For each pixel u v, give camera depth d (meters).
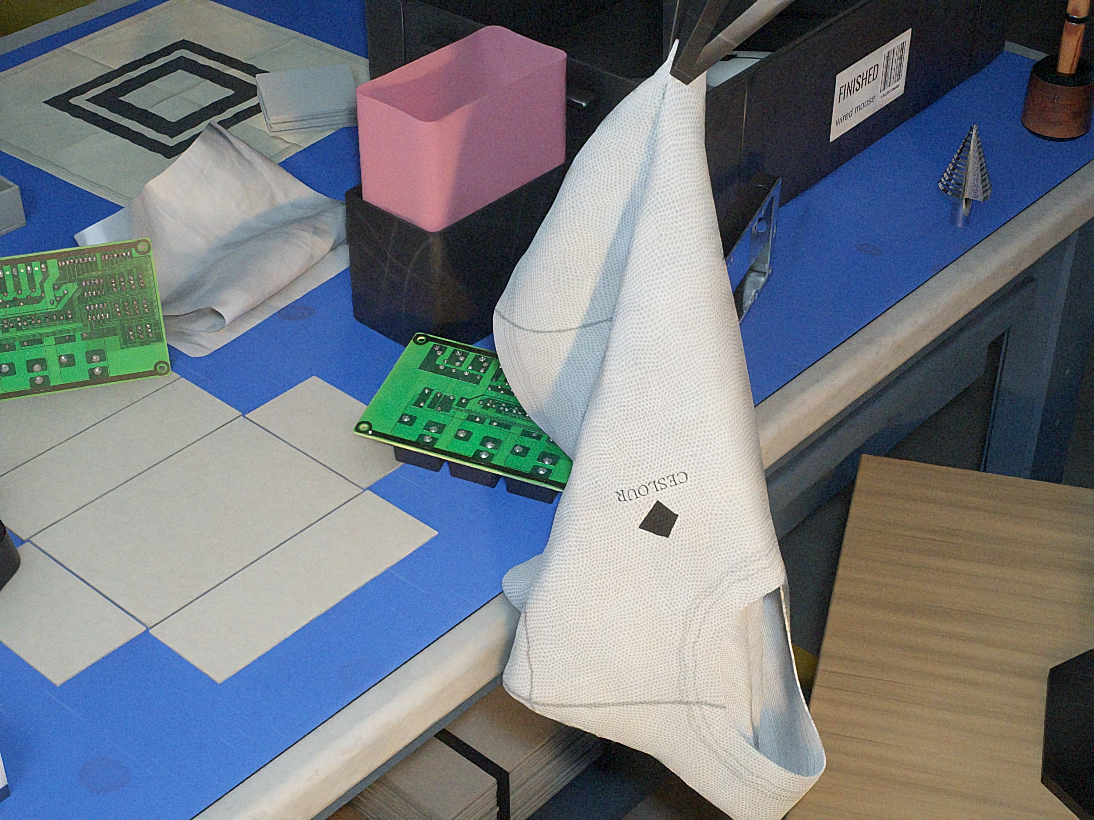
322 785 0.863
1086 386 2.637
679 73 0.776
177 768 0.854
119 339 1.084
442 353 1.059
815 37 1.190
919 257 1.207
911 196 1.270
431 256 1.065
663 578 0.870
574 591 0.879
